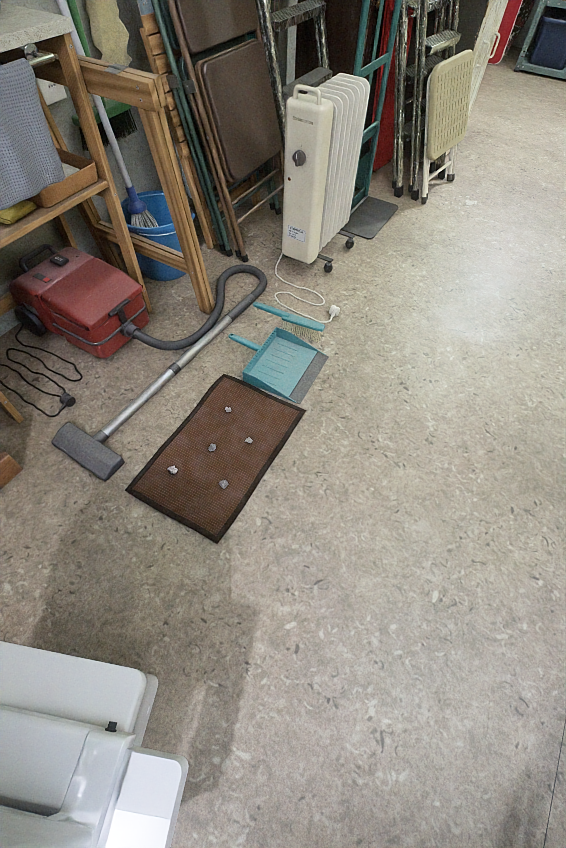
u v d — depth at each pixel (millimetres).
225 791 810
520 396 1408
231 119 1465
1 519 1109
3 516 1114
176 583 1031
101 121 1368
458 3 1771
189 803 799
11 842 344
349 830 783
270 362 1457
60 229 1488
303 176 1393
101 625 972
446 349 1525
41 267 1371
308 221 1507
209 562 1063
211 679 917
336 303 1653
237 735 862
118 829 491
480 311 1653
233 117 1471
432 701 906
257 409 1331
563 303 1698
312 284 1716
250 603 1010
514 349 1536
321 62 1896
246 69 1461
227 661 938
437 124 1848
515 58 3605
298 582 1041
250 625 982
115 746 529
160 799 508
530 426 1338
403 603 1020
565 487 1216
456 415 1354
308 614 1000
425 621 998
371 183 2222
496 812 804
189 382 1399
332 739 863
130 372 1416
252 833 777
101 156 1128
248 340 1444
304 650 955
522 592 1043
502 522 1148
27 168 902
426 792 818
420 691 916
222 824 783
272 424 1300
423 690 917
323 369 1450
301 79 1798
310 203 1452
